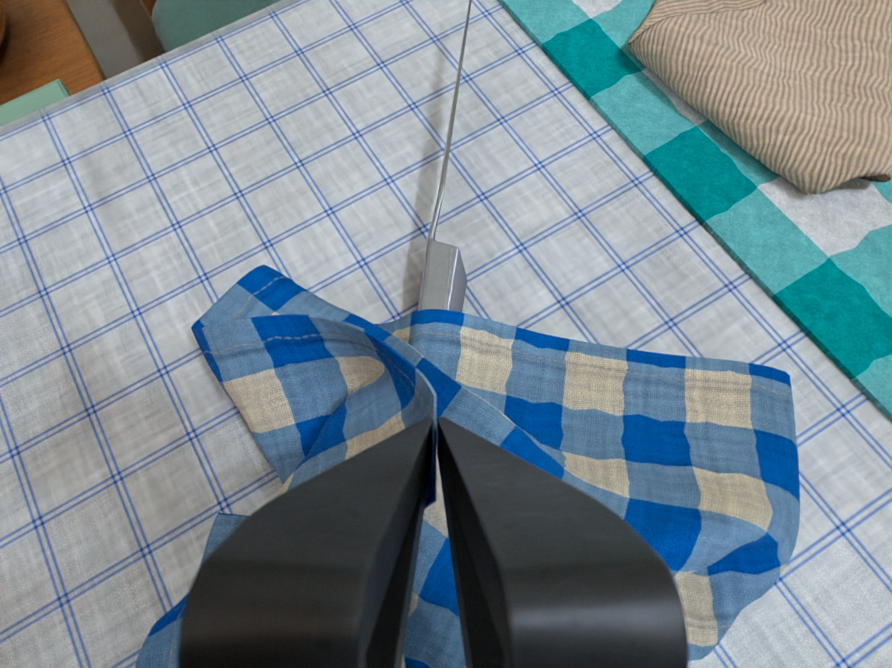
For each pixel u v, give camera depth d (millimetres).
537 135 248
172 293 229
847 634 178
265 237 236
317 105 259
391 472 103
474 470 104
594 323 217
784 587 183
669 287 221
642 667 67
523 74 260
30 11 611
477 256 229
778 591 183
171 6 703
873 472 194
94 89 268
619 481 178
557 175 241
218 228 238
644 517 164
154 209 243
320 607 67
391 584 109
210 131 256
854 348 206
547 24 266
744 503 170
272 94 262
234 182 246
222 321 211
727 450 188
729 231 225
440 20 274
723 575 179
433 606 172
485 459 110
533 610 67
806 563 185
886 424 199
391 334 205
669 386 205
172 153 253
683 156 238
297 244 234
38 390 217
